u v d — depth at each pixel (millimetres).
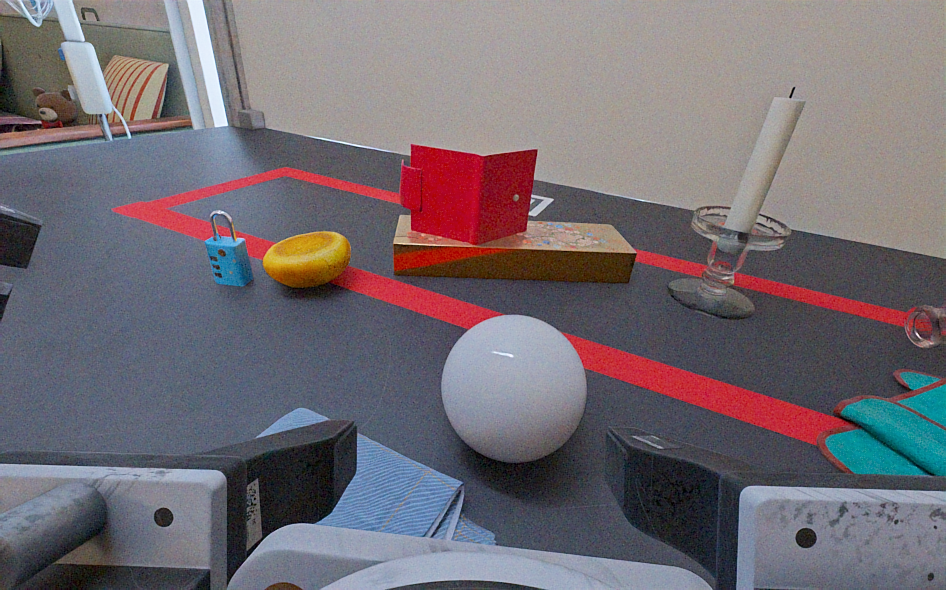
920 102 523
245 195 600
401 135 856
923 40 500
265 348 319
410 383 297
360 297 389
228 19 900
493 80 732
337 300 382
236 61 939
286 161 766
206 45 1087
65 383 275
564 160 738
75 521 60
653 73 629
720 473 96
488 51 716
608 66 650
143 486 64
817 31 536
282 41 883
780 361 349
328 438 118
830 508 62
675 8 586
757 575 62
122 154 733
